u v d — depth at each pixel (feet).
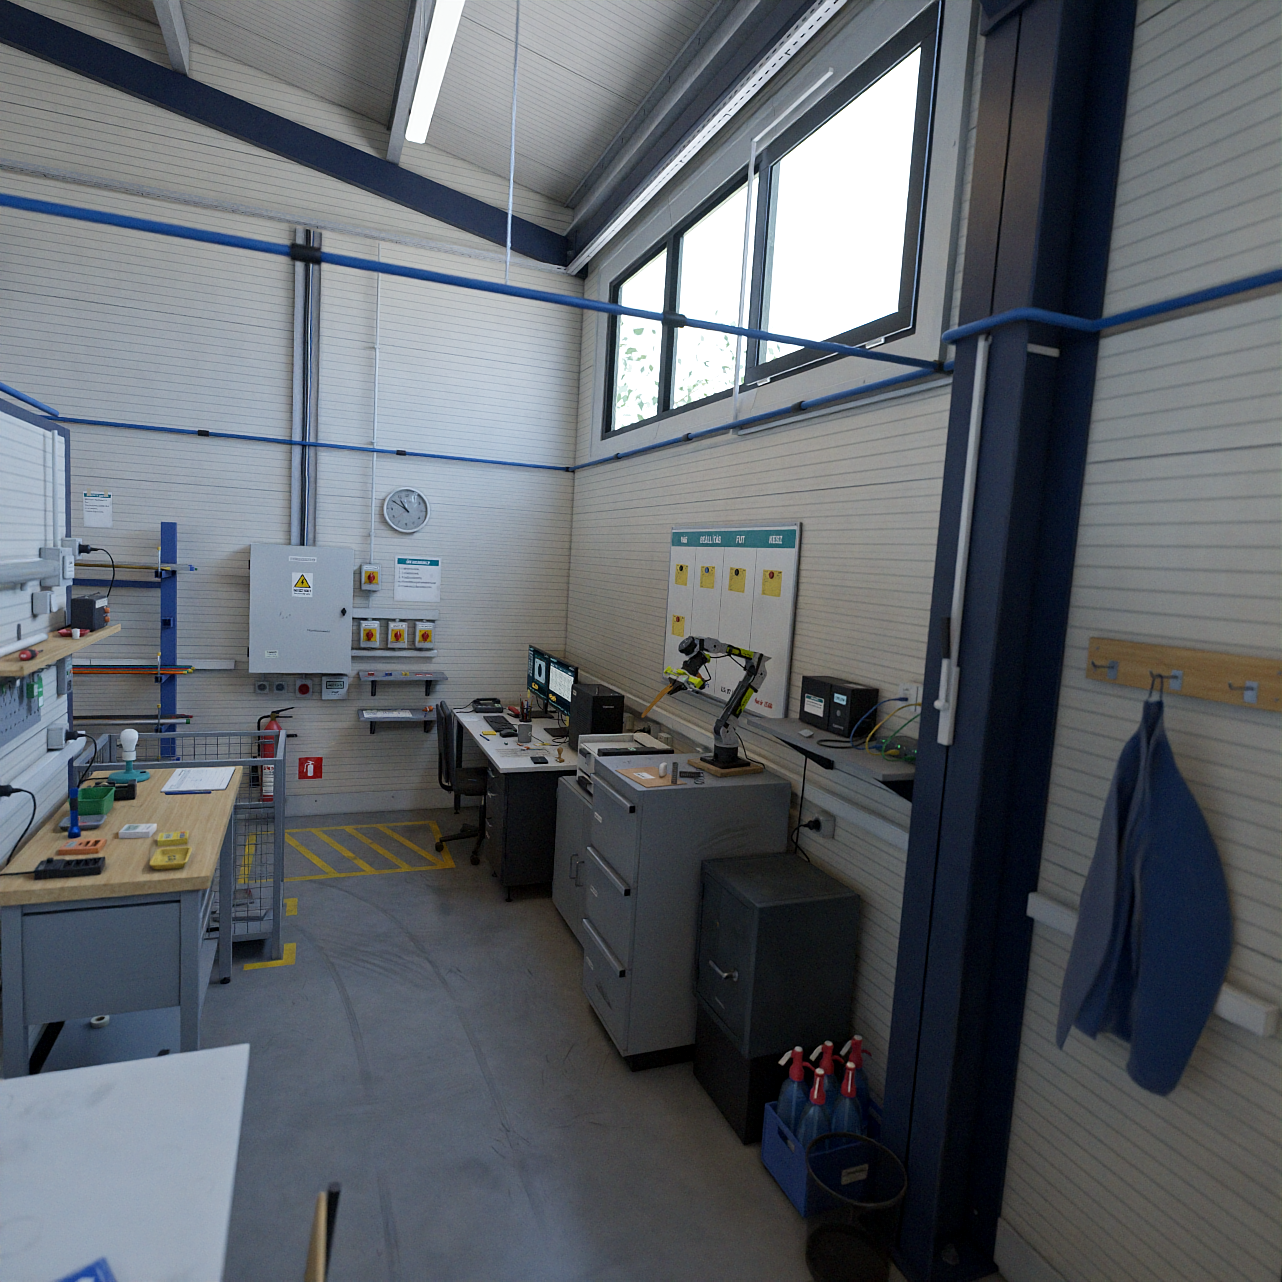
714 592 12.366
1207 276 5.664
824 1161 7.583
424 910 13.572
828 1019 8.683
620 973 9.440
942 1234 7.421
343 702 17.938
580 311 18.853
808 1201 7.568
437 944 12.436
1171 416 5.881
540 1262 6.964
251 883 13.226
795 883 8.867
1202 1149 5.585
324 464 17.247
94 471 15.776
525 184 17.966
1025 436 6.705
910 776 7.365
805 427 10.251
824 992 8.622
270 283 16.499
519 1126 8.598
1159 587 5.943
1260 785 5.288
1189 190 5.792
